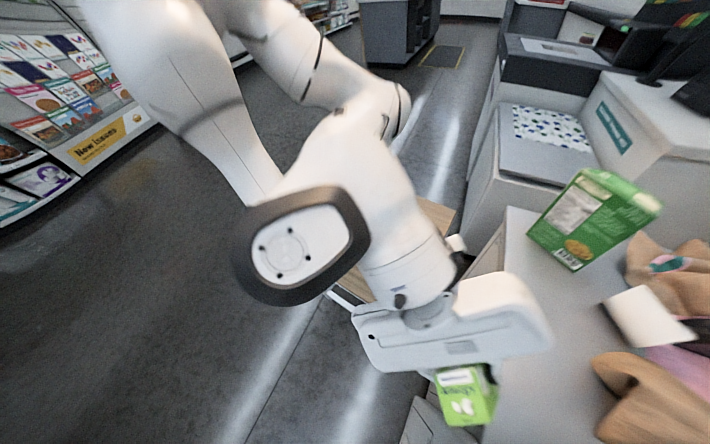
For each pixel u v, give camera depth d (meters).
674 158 0.383
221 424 0.734
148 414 0.749
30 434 0.737
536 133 0.732
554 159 0.637
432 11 3.454
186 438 0.699
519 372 0.286
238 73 3.855
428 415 0.435
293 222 0.149
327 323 0.977
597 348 0.285
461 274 1.065
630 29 0.617
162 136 2.510
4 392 0.841
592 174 0.277
